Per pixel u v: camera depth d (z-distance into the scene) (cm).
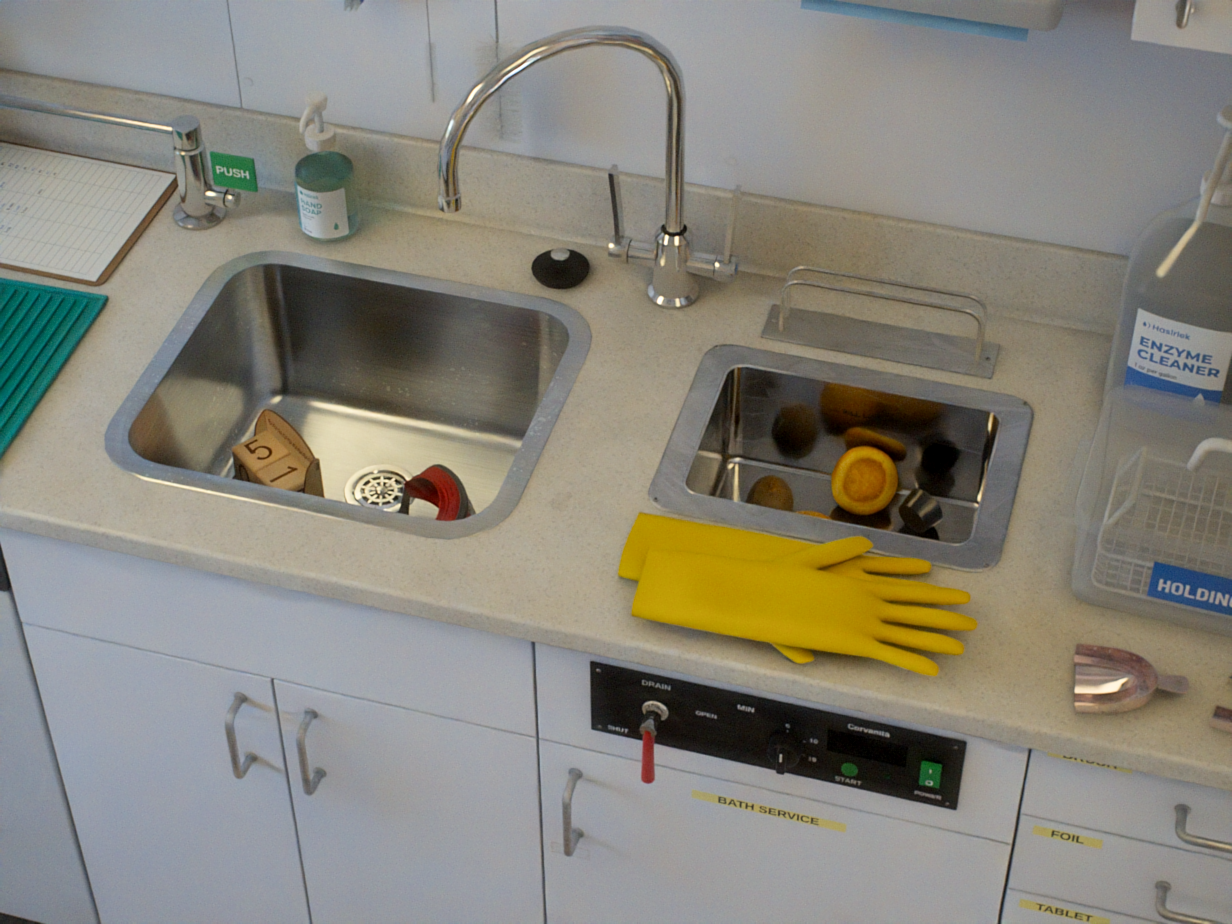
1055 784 220.5
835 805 232.4
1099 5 230.7
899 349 253.5
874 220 255.2
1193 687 217.0
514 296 261.1
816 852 238.1
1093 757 213.5
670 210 252.5
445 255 267.2
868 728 222.3
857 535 232.0
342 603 233.6
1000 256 253.3
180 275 264.9
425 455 271.2
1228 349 231.7
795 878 242.0
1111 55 234.0
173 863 275.3
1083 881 228.8
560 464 240.7
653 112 255.3
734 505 235.4
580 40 231.1
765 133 252.8
